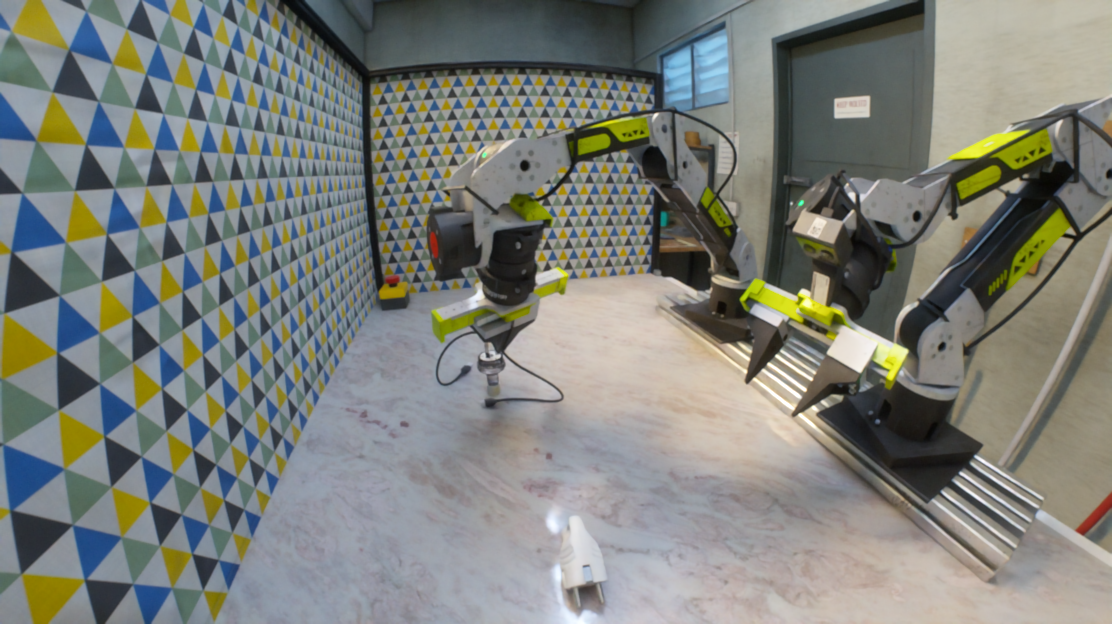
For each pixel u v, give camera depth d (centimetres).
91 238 13.0
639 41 294.1
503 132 94.4
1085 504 43.2
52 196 10.3
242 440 28.7
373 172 88.9
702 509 33.4
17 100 7.8
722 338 62.0
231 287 30.3
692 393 54.5
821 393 26.6
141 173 16.9
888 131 109.2
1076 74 40.2
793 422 45.2
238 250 31.8
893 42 93.6
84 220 12.4
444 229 32.4
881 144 114.4
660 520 32.6
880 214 25.7
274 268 40.7
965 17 61.0
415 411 50.4
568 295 99.3
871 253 27.8
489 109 91.2
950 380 26.8
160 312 19.4
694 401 52.5
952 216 22.8
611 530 31.9
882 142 113.6
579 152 37.0
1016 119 56.8
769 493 33.9
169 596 13.9
